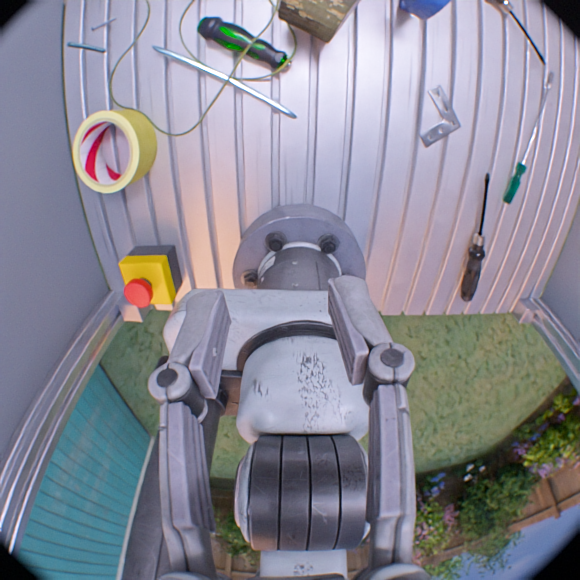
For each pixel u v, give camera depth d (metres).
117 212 0.336
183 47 0.217
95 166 0.272
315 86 0.258
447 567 3.005
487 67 0.204
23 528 0.111
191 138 0.283
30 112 0.184
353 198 0.324
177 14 0.190
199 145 0.289
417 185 0.309
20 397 0.202
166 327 0.206
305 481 0.116
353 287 0.087
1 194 0.176
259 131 0.281
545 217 0.310
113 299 0.393
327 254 0.314
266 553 0.109
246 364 0.203
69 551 0.898
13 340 0.205
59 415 0.235
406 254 0.366
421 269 0.380
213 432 0.207
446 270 0.379
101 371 1.915
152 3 0.176
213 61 0.230
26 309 0.230
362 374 0.071
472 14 0.163
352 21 0.206
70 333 0.313
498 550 2.926
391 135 0.276
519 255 0.363
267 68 0.237
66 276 0.306
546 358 1.832
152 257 0.334
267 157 0.298
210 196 0.338
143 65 0.225
